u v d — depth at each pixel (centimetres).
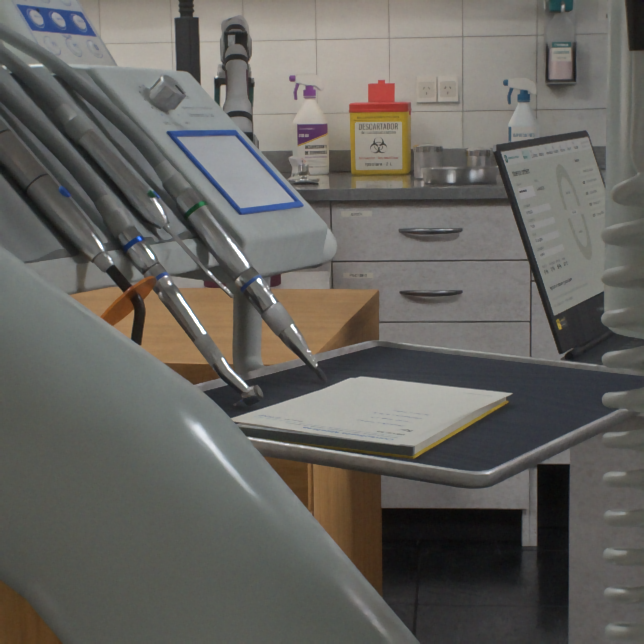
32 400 43.4
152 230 118.5
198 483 43.3
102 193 112.7
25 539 43.2
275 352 185.0
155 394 44.5
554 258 199.0
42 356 44.1
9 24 151.2
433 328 375.1
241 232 126.9
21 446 43.1
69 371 44.0
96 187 112.7
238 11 423.1
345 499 206.9
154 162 124.0
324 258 143.6
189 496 43.0
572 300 200.6
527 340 373.6
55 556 43.0
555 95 419.5
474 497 381.2
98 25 427.1
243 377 122.0
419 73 421.6
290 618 42.6
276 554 43.4
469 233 370.5
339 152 425.0
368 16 420.3
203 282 342.0
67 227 106.4
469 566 369.7
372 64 422.3
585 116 419.7
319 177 405.8
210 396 114.2
